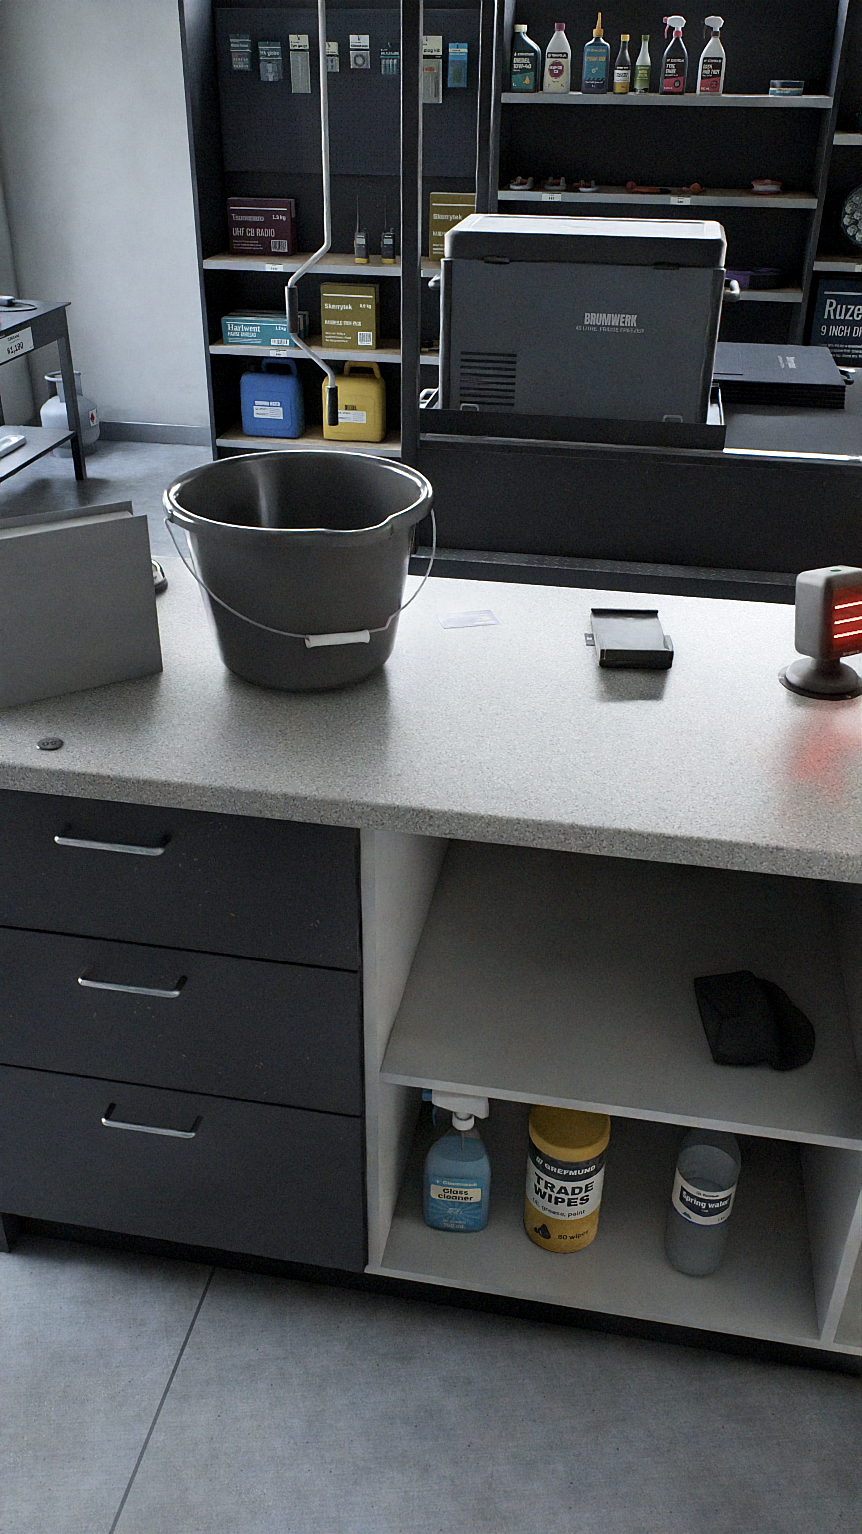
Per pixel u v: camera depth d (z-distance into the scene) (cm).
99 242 565.3
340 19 498.7
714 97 460.2
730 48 480.6
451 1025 173.2
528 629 180.8
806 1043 167.9
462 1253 185.7
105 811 148.5
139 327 581.3
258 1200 178.4
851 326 494.9
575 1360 183.6
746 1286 181.1
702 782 143.4
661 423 299.9
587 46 462.0
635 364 298.6
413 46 260.9
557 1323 188.5
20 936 161.3
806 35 473.9
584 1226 183.5
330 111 516.0
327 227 274.7
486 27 357.2
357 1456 170.8
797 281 512.7
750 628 181.8
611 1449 171.9
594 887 202.0
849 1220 162.7
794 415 331.8
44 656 157.8
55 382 580.0
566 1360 183.5
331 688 163.2
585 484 306.2
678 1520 163.7
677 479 301.4
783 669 169.3
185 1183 179.6
